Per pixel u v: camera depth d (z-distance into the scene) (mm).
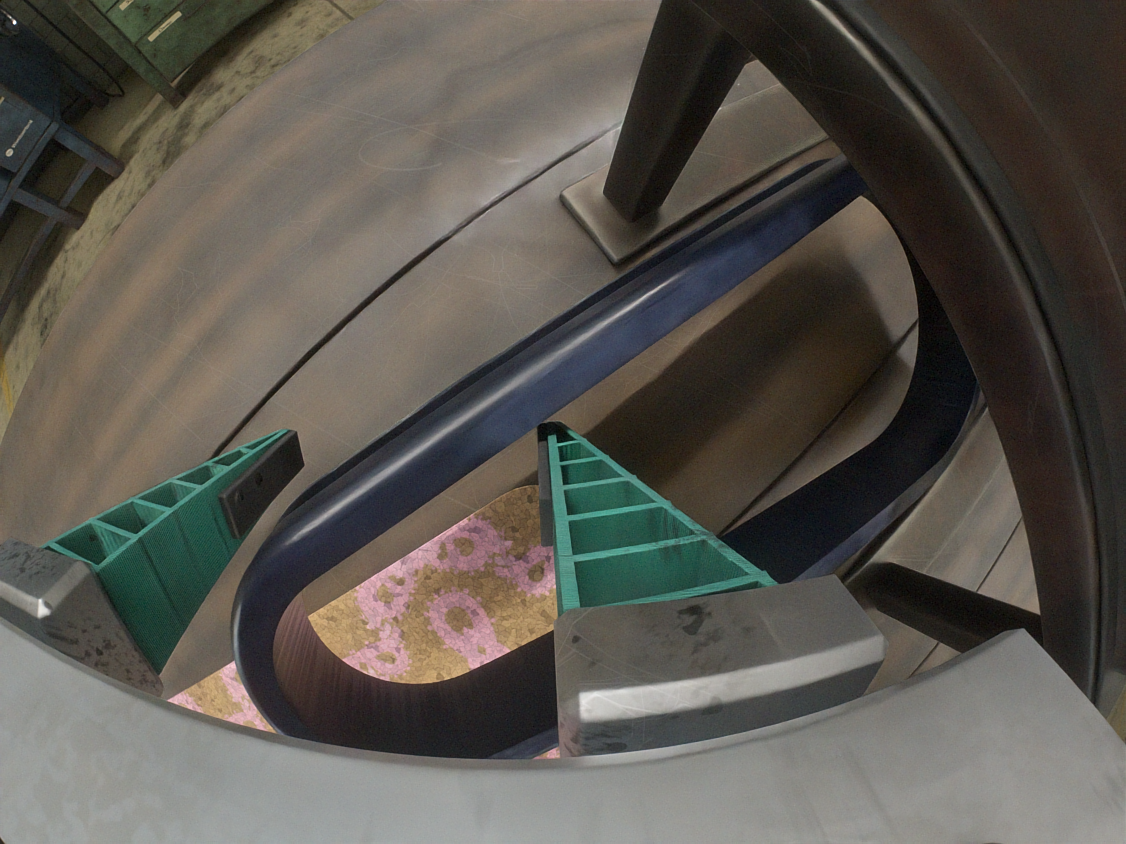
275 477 84
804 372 190
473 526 173
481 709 110
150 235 165
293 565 72
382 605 169
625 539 61
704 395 186
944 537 190
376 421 175
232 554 68
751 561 131
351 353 175
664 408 184
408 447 78
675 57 86
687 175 181
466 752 96
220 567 64
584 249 183
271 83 172
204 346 168
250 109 171
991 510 201
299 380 173
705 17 69
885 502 130
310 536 73
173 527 52
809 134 188
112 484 161
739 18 60
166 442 166
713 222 122
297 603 100
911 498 134
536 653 126
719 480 186
